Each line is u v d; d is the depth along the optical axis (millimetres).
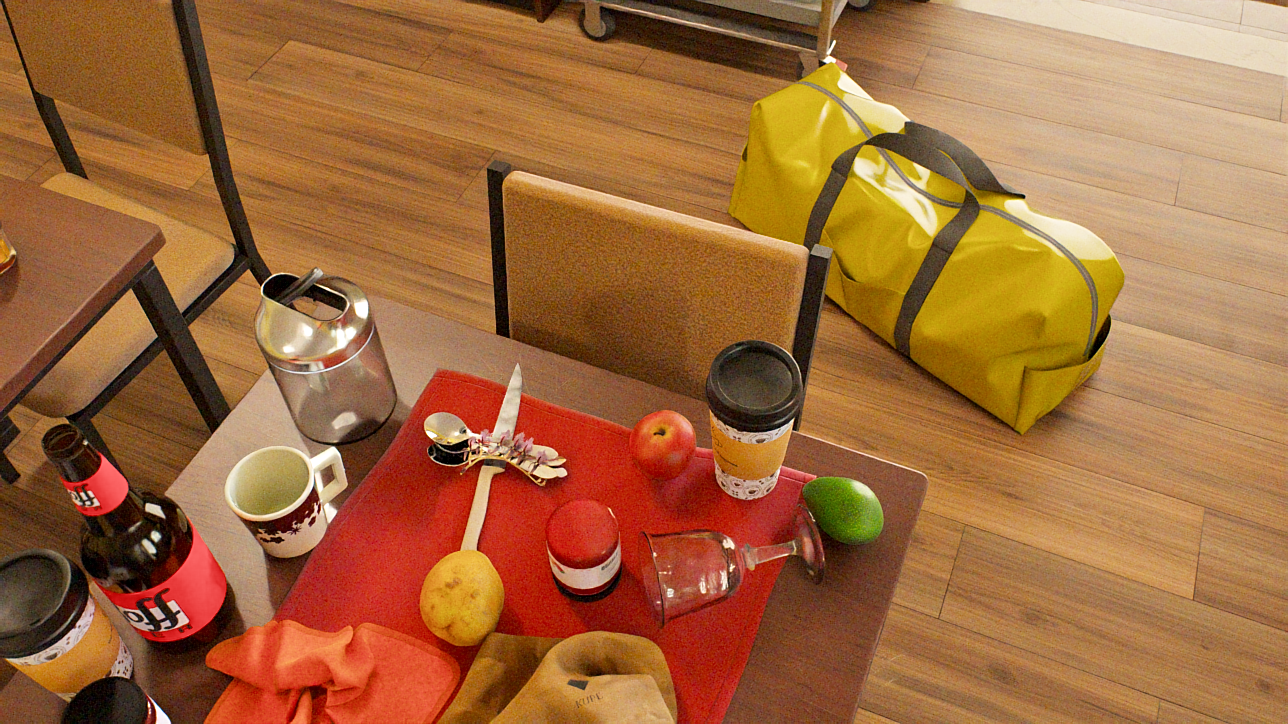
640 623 1005
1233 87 2675
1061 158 2525
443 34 2887
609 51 2824
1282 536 1895
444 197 2487
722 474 1069
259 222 2449
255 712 956
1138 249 2336
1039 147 2551
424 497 1096
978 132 2590
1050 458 2007
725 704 954
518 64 2797
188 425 2097
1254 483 1963
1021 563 1873
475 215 2448
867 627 998
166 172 2563
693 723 945
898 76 2732
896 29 2857
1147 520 1920
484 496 1086
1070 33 2829
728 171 2522
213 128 1622
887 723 1704
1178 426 2045
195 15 1518
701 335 1268
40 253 1328
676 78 2746
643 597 1022
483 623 954
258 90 2753
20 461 2052
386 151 2593
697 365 1299
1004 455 2013
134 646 1002
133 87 1630
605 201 1218
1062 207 2423
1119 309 2231
